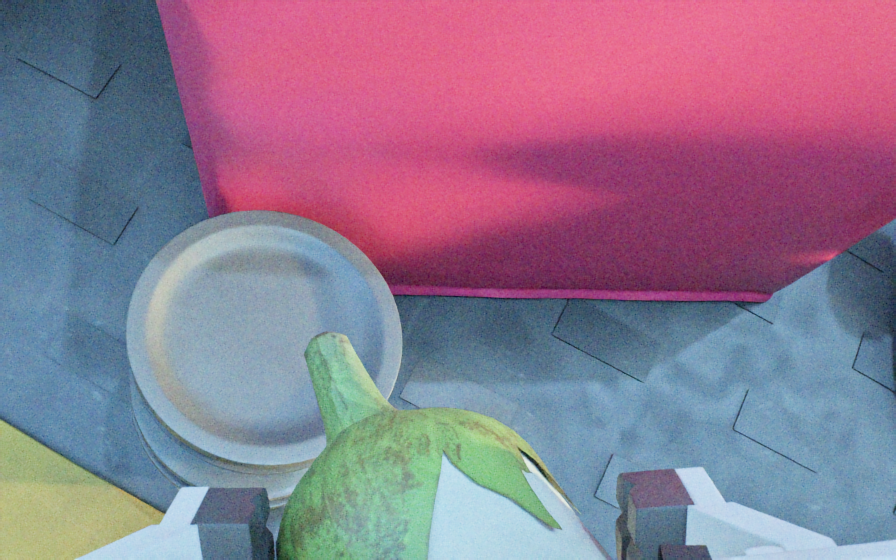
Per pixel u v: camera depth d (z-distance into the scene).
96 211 0.434
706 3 0.210
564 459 0.437
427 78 0.243
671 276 0.424
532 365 0.447
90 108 0.449
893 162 0.293
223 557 0.147
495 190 0.320
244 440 0.292
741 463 0.450
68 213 0.432
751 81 0.249
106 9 0.466
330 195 0.319
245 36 0.221
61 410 0.407
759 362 0.466
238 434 0.294
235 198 0.326
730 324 0.469
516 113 0.262
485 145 0.282
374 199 0.320
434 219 0.343
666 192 0.328
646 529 0.147
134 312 0.299
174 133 0.452
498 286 0.440
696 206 0.341
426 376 0.437
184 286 0.311
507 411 0.438
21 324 0.415
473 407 0.436
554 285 0.441
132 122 0.451
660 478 0.157
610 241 0.380
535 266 0.410
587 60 0.235
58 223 0.431
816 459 0.455
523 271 0.417
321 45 0.225
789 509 0.447
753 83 0.250
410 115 0.261
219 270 0.318
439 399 0.435
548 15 0.214
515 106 0.258
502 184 0.315
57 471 0.394
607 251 0.393
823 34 0.224
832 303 0.482
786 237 0.363
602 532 0.430
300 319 0.318
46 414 0.406
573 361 0.451
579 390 0.447
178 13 0.212
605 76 0.244
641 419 0.448
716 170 0.309
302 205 0.333
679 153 0.296
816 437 0.458
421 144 0.279
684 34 0.224
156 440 0.331
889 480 0.459
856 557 0.109
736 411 0.457
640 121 0.273
